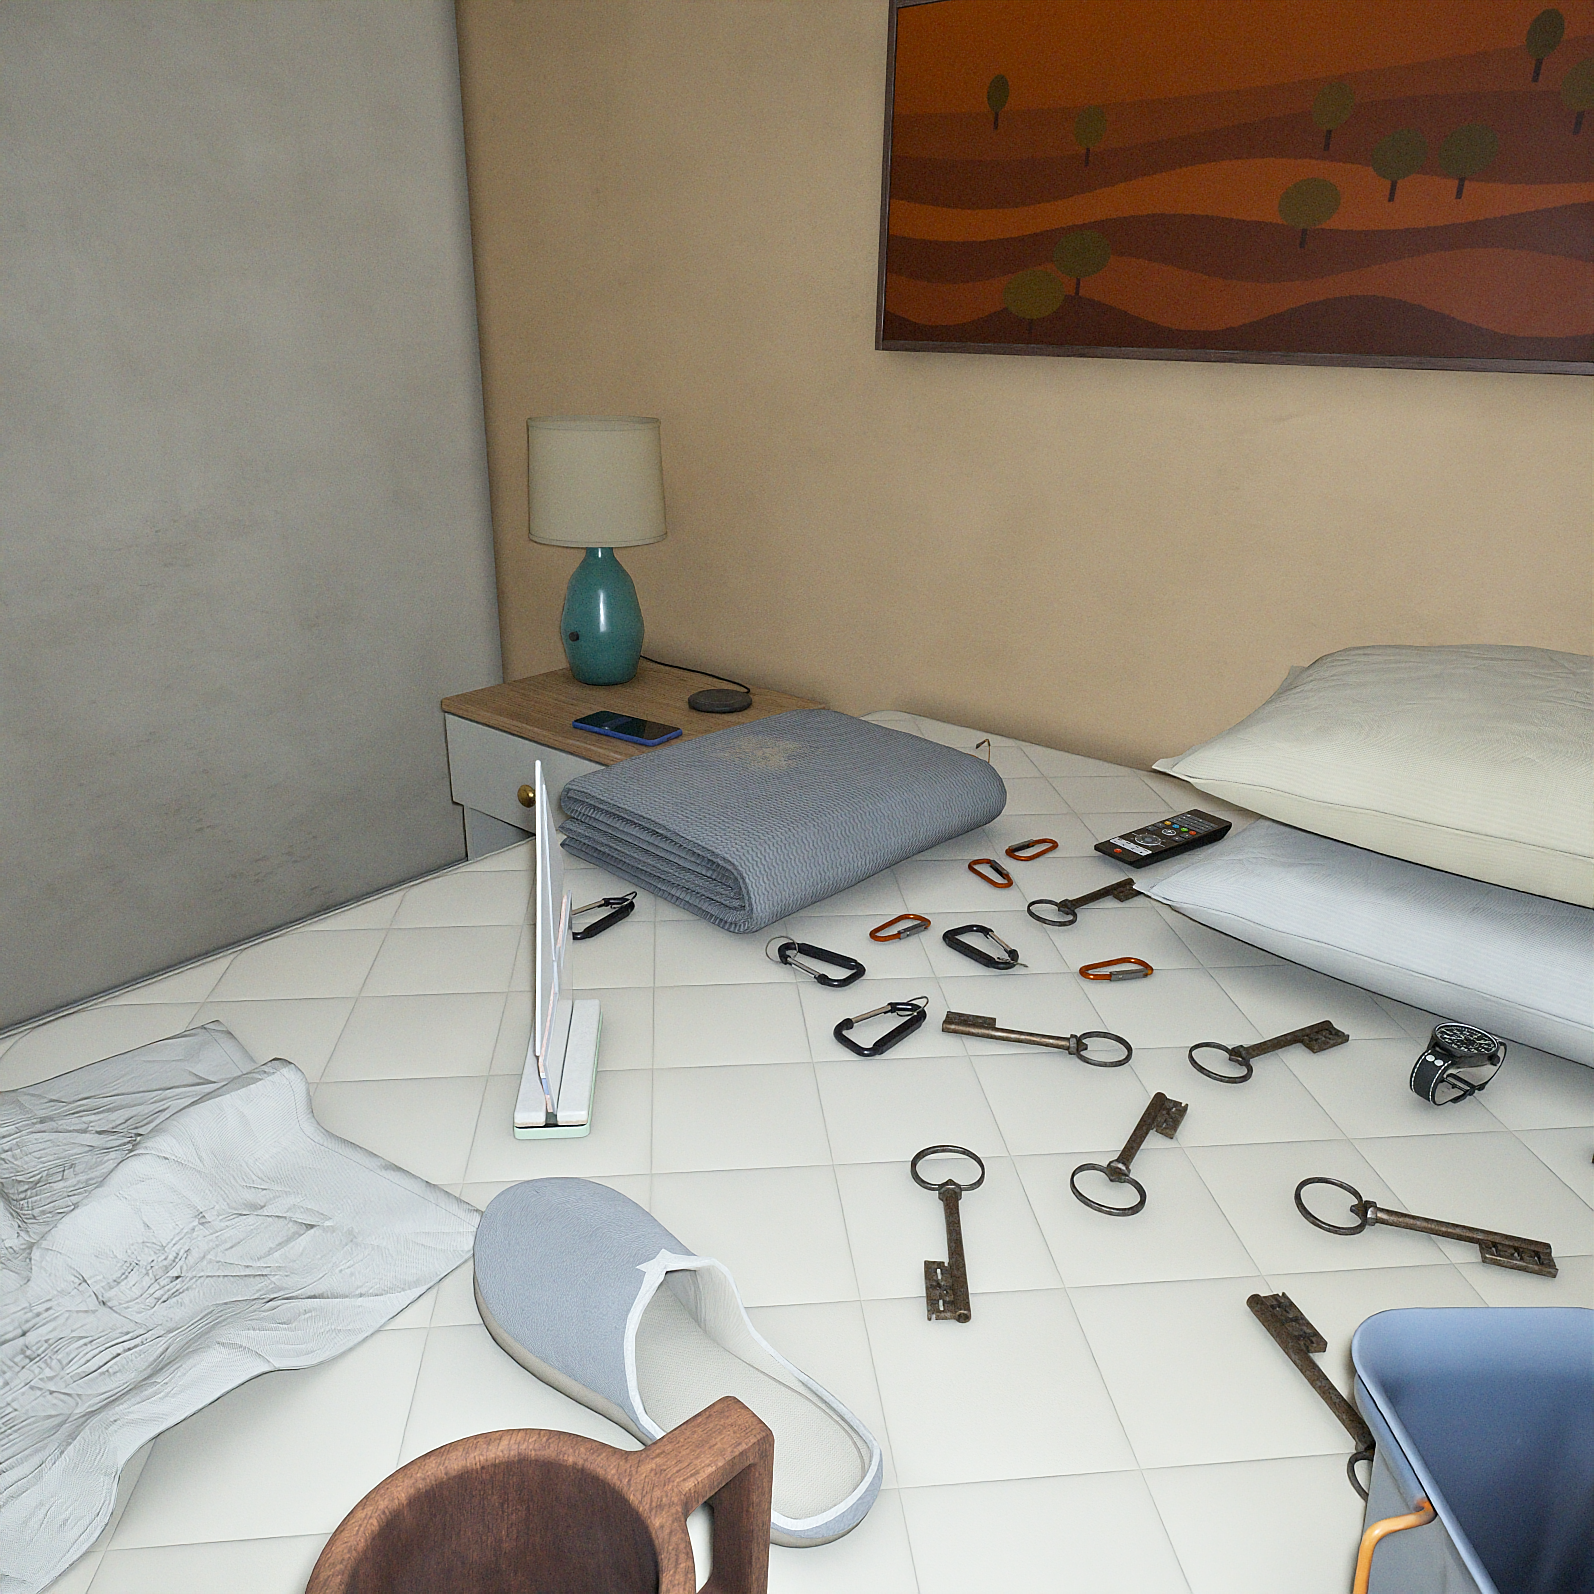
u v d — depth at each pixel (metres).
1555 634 1.229
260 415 1.881
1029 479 1.549
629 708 1.805
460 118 2.017
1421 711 0.896
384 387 2.030
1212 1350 0.641
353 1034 0.907
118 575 1.777
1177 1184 0.766
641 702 1.834
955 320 1.524
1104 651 1.549
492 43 1.931
